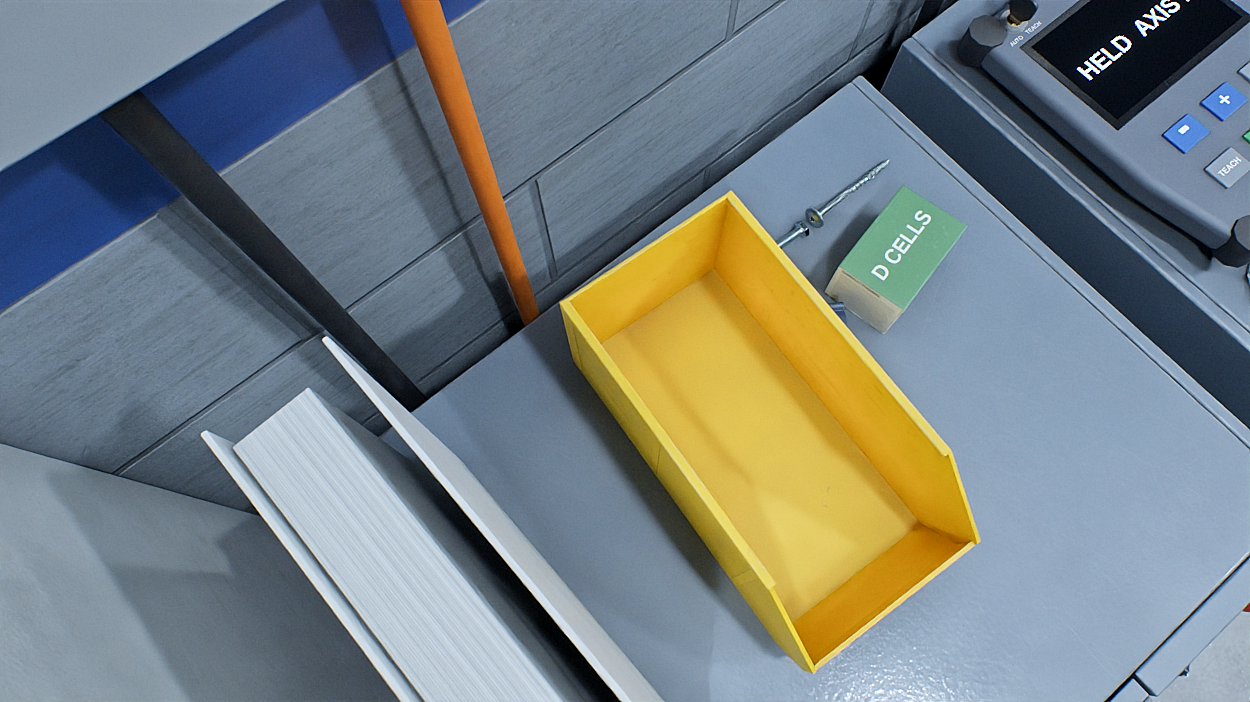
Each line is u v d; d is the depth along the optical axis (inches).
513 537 18.00
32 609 15.74
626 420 23.54
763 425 25.38
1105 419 25.39
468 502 13.78
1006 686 23.08
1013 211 30.67
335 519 13.64
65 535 18.52
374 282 24.34
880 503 24.58
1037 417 25.45
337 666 27.85
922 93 30.64
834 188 28.04
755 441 25.23
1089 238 28.47
